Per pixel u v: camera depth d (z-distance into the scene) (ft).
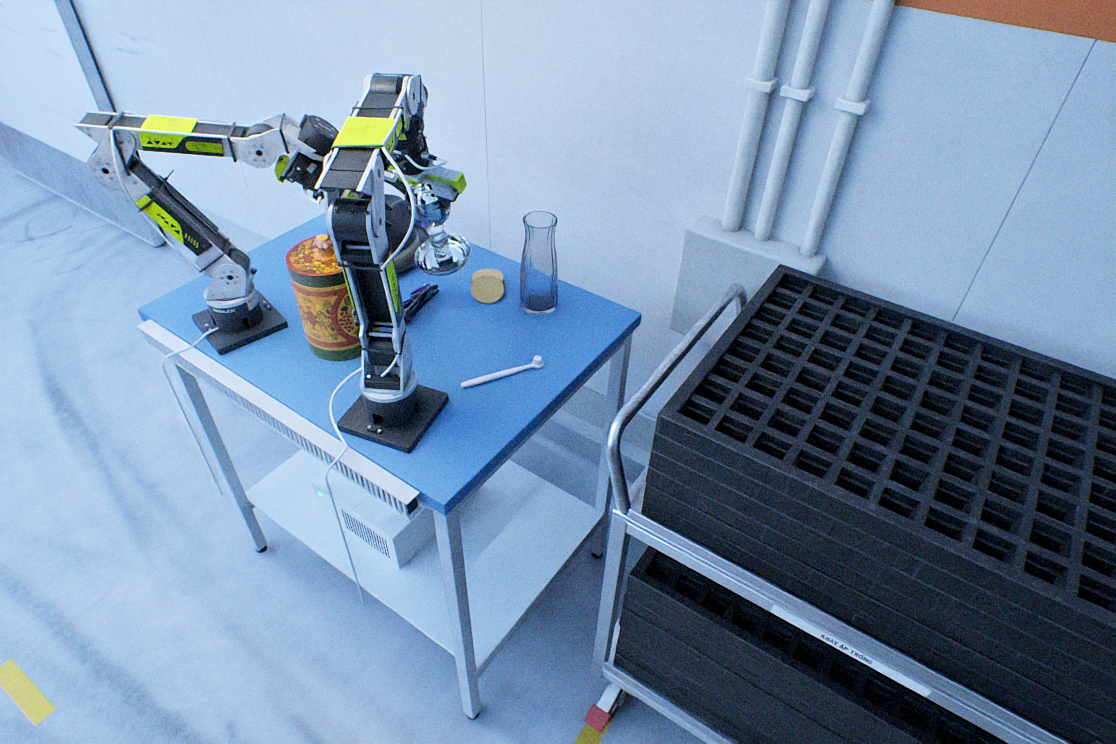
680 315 5.356
